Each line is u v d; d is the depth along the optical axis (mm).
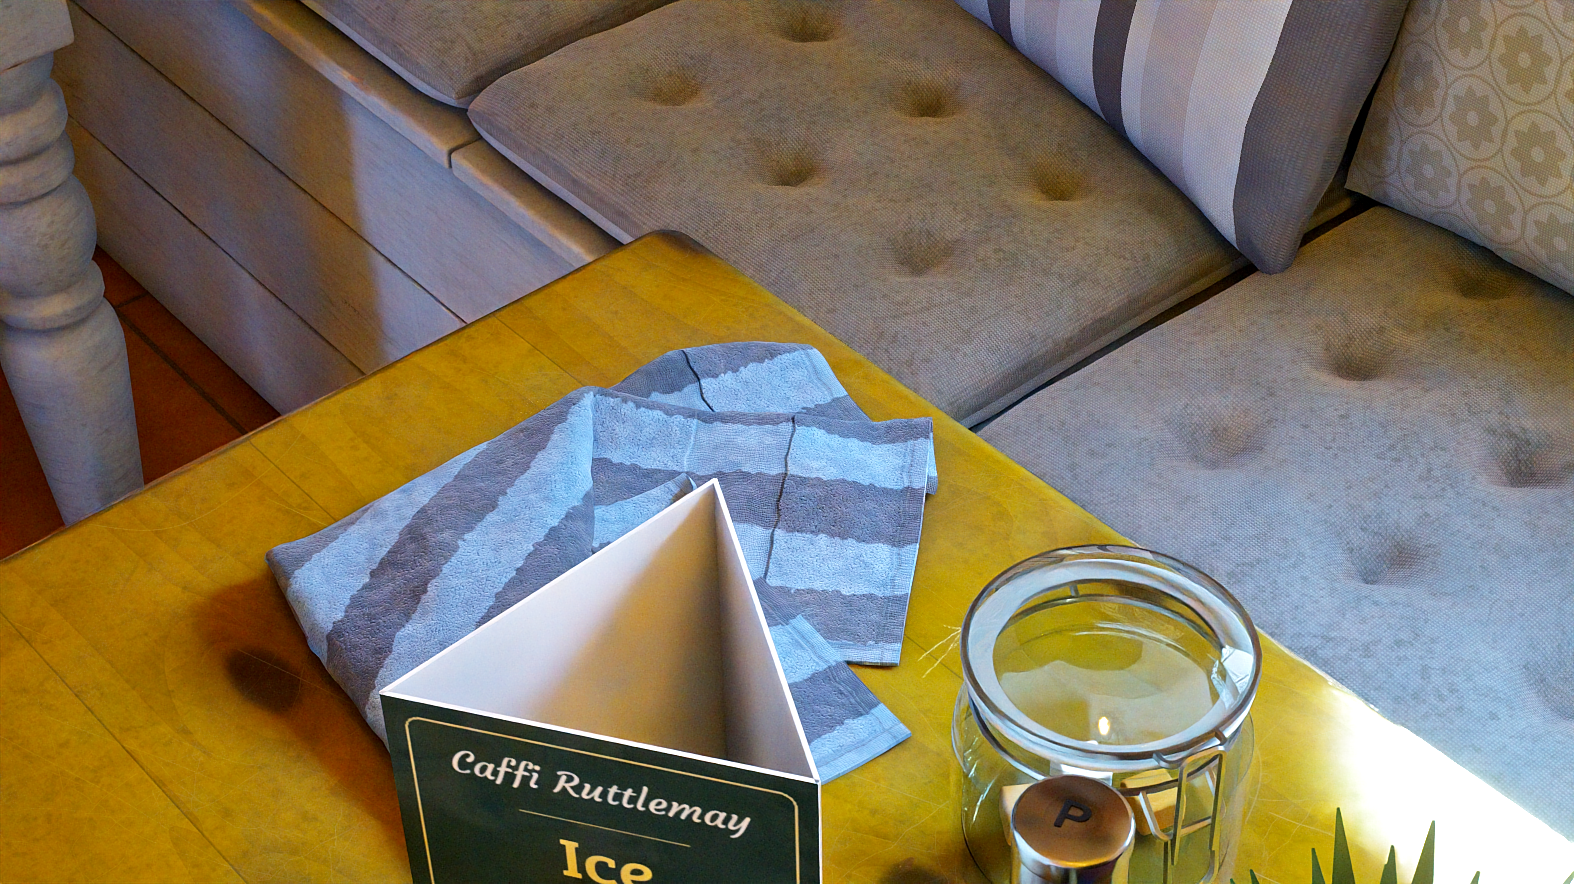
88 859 818
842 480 932
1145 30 1455
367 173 1801
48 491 2102
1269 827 819
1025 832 674
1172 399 1357
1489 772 1157
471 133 1666
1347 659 1209
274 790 839
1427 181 1431
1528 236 1377
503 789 591
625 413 950
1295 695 863
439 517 889
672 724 672
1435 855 809
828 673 870
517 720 574
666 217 1501
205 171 2051
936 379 1387
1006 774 838
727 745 695
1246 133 1419
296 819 829
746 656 629
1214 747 716
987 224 1473
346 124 1792
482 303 1745
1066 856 667
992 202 1488
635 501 922
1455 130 1391
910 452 945
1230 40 1414
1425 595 1238
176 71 2005
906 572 907
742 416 959
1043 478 1321
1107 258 1455
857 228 1473
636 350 1010
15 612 904
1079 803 680
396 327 1883
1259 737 849
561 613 615
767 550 915
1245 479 1302
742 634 630
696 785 570
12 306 1681
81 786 842
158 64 2029
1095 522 933
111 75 2125
